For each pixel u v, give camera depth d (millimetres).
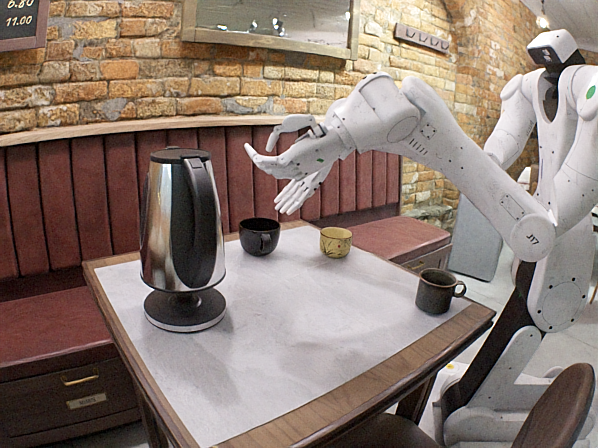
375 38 2236
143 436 1237
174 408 496
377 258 1039
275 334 694
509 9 3307
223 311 723
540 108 751
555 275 703
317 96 2099
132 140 1425
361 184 2224
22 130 1251
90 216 1357
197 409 500
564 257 688
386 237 2037
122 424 1254
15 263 1192
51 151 1228
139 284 817
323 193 2065
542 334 790
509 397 987
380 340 690
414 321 752
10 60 1123
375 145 609
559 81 623
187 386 543
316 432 479
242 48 1744
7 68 1126
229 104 1796
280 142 1853
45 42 1148
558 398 472
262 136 1779
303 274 928
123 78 1455
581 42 4594
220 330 691
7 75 1133
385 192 2373
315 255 1035
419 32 2581
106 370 1070
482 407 864
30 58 1178
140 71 1494
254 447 448
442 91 3023
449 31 2902
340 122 608
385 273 955
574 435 321
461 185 628
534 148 4616
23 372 892
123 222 1447
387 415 857
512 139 860
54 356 951
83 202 1332
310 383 574
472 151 605
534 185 2572
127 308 723
